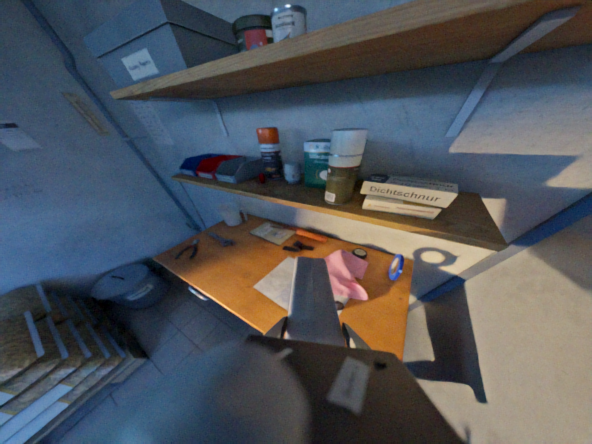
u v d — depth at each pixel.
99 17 0.590
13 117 0.783
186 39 0.321
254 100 0.532
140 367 0.985
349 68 0.293
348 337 0.153
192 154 0.915
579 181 0.331
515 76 0.283
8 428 0.625
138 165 1.220
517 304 0.390
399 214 0.350
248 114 0.578
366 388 0.072
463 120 0.342
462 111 0.335
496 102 0.312
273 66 0.257
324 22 0.344
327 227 0.802
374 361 0.089
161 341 1.097
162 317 1.233
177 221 1.622
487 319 0.446
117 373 0.879
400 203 0.333
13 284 0.970
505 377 0.346
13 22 0.706
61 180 0.965
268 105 0.522
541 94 0.284
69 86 0.870
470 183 0.416
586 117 0.279
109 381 0.861
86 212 1.097
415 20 0.158
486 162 0.375
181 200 1.526
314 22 0.351
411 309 0.941
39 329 0.768
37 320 0.843
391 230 0.633
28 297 0.911
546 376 0.288
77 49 0.763
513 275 0.432
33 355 0.615
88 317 1.089
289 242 0.805
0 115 0.757
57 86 0.843
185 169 0.658
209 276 0.652
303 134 0.534
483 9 0.139
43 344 0.711
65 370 0.703
